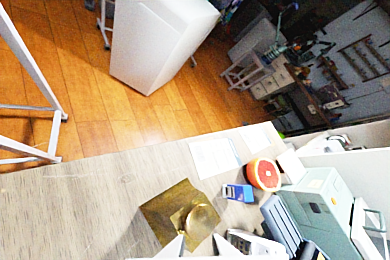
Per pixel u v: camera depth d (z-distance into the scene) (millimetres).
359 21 1823
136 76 1084
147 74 1027
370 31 1775
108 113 1061
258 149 446
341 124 1912
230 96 2165
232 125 1855
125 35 817
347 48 1949
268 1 4579
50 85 938
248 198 257
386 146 917
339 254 301
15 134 751
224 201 294
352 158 439
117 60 1009
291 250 240
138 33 777
